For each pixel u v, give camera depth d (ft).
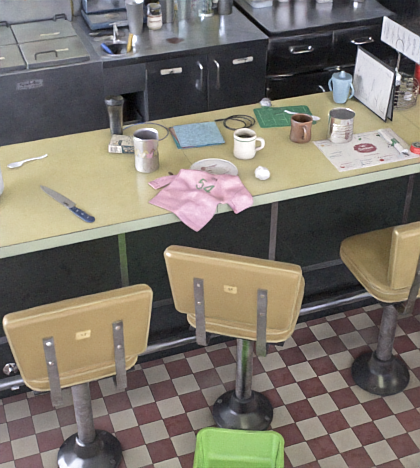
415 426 10.467
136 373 11.273
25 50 13.068
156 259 10.454
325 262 11.555
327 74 14.903
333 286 11.912
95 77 13.082
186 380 11.158
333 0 15.252
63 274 10.072
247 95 14.290
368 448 10.177
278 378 11.182
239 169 9.884
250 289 8.247
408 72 15.492
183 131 10.619
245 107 11.271
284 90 14.765
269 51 14.209
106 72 13.106
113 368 8.510
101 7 14.302
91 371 8.413
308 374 11.242
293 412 10.673
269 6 14.992
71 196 9.398
